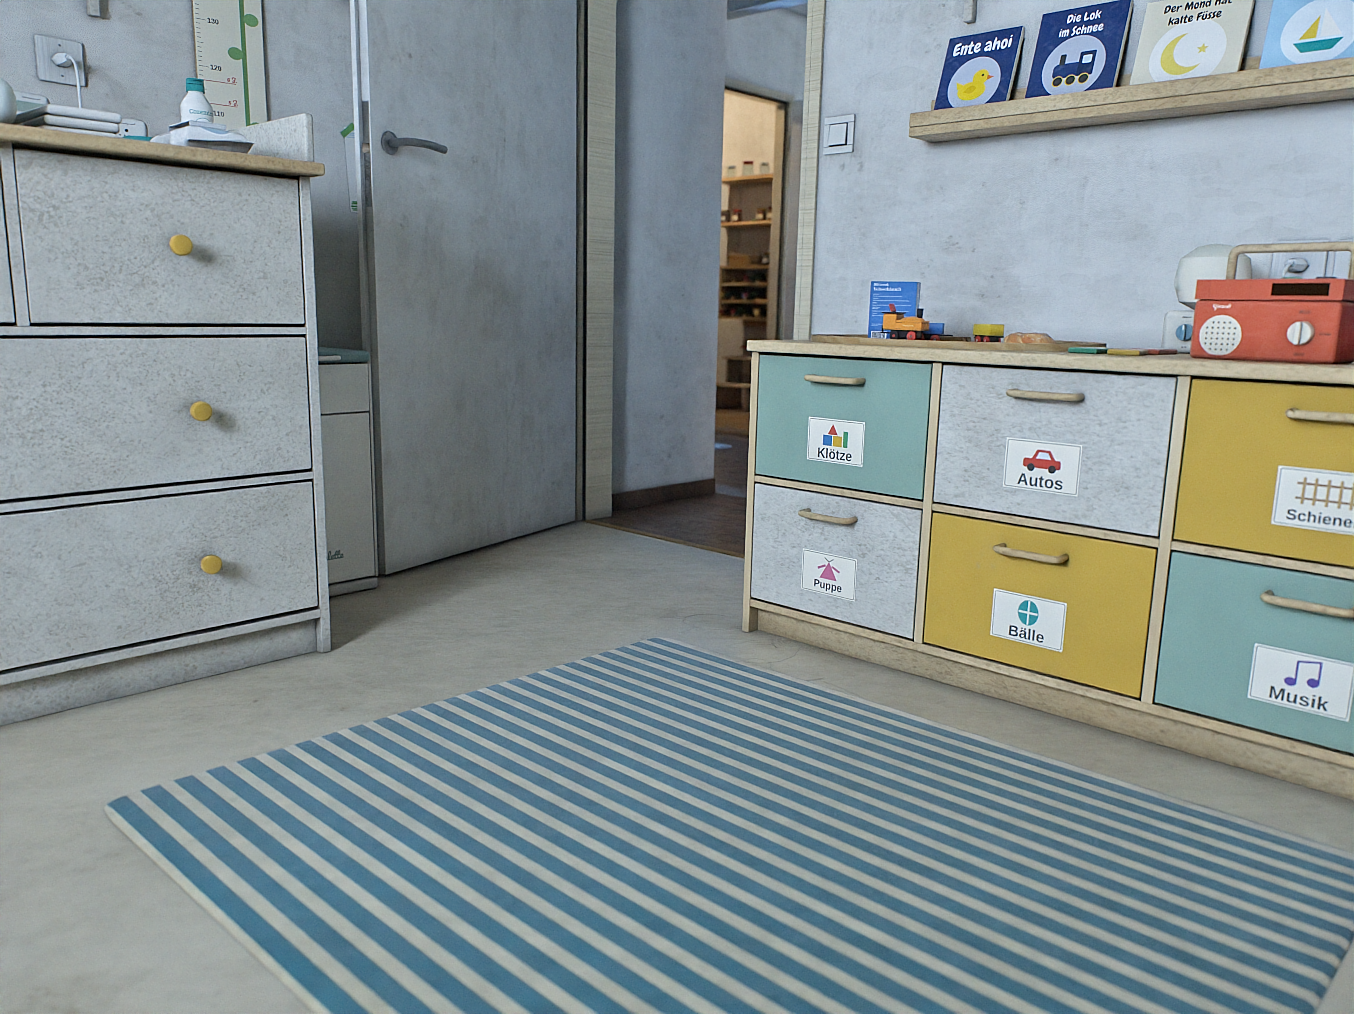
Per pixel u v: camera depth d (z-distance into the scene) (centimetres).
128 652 176.5
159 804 140.1
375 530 247.7
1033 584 176.2
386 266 248.5
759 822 138.7
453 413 275.2
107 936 111.9
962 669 191.0
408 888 121.2
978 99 219.5
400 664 198.1
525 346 298.8
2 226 154.4
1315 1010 104.0
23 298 157.7
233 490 185.9
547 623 225.7
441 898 119.3
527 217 292.9
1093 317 214.5
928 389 185.2
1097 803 146.1
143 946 110.3
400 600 240.9
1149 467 160.7
